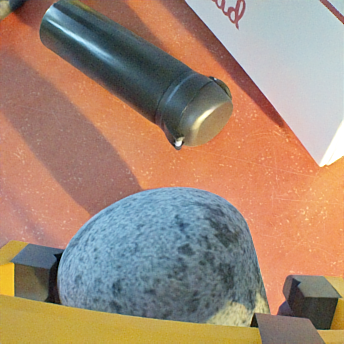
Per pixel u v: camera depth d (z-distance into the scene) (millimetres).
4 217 403
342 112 299
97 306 76
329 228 370
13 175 420
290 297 99
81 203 402
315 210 378
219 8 401
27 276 89
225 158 407
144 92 379
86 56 405
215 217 84
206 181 399
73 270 83
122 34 400
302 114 360
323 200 381
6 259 89
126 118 434
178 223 81
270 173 397
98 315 54
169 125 374
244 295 82
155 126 428
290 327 52
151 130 426
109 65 393
